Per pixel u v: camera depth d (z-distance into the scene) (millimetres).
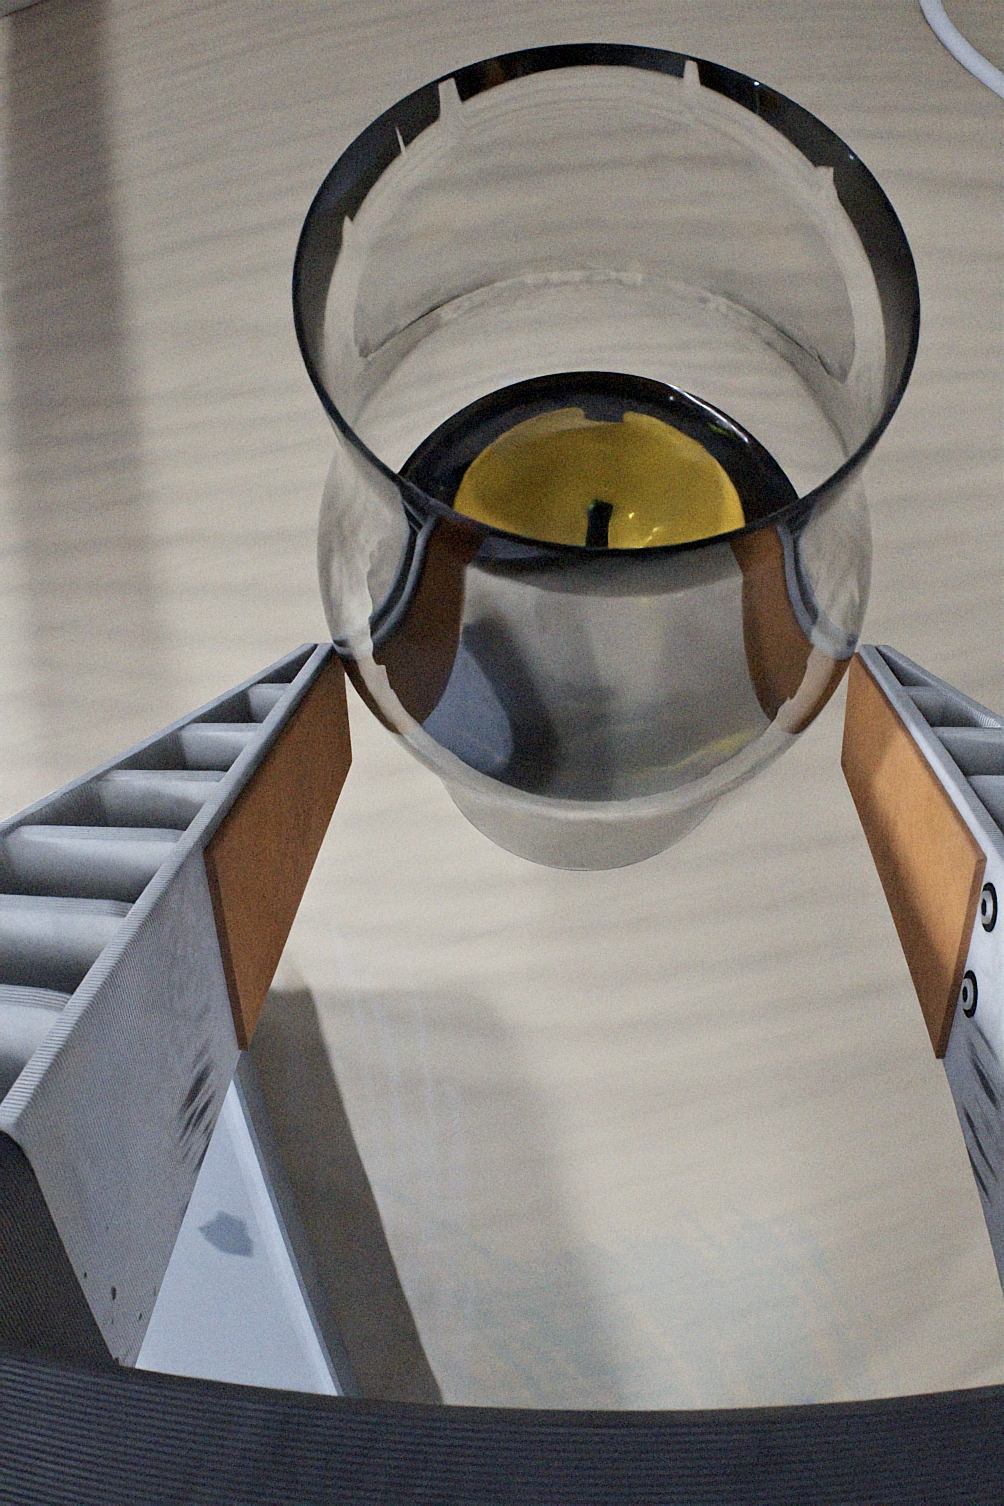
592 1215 224
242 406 258
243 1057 218
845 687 238
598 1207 224
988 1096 87
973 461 244
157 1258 83
